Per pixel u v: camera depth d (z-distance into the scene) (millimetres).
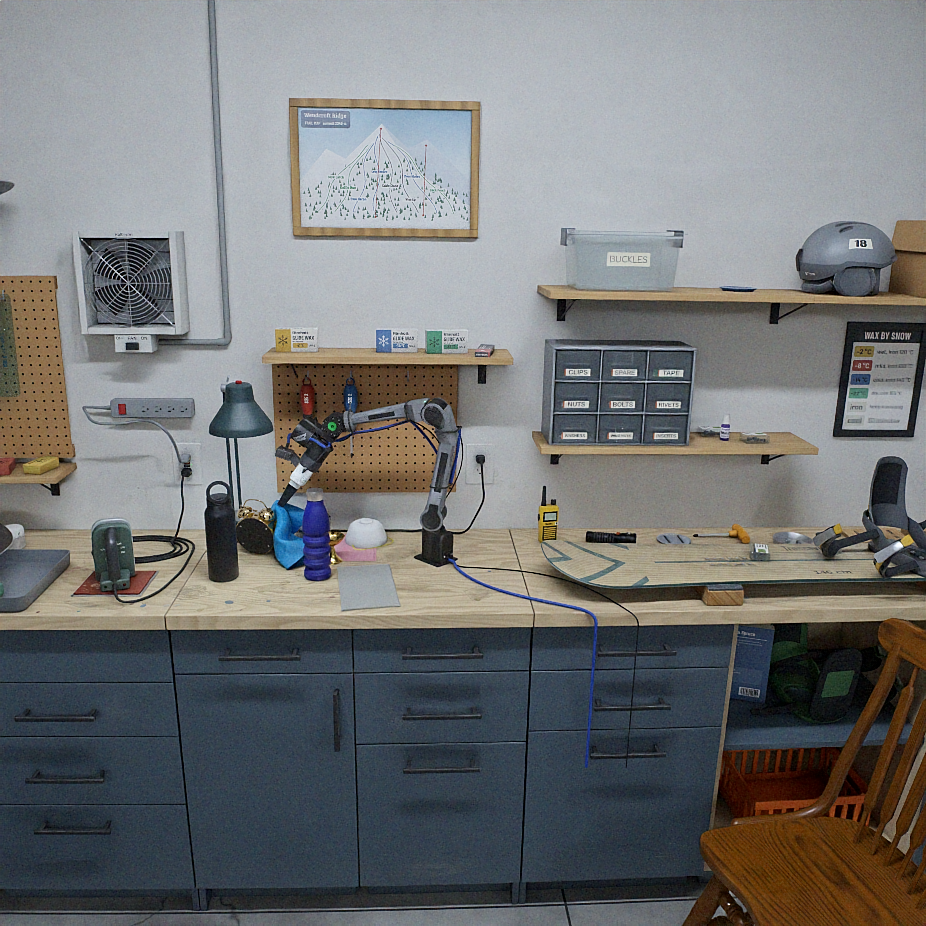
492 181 2260
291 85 2167
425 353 2273
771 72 2220
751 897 1704
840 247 2153
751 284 2373
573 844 2195
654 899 2284
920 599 2072
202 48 2131
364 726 2064
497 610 1987
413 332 2270
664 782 2157
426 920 2204
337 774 2097
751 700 2376
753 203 2312
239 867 2159
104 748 2043
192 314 2312
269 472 2446
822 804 1942
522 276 2333
